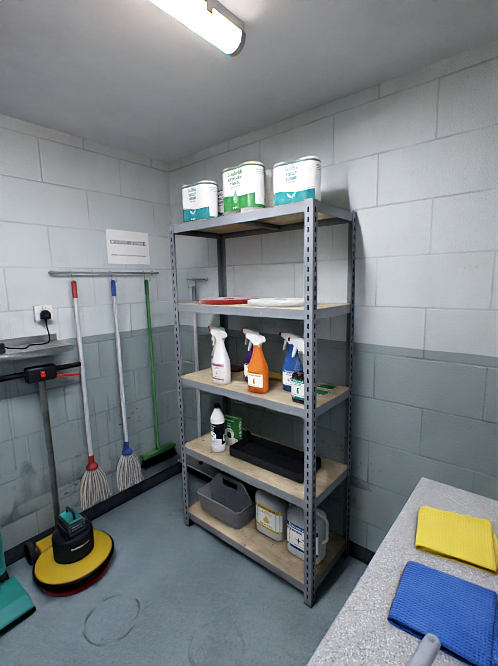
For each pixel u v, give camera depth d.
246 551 1.824
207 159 2.190
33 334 1.872
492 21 1.141
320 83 1.482
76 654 1.411
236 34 1.102
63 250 1.954
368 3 1.056
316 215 1.351
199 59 1.305
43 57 1.275
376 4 1.060
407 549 0.758
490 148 1.278
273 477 1.718
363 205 1.601
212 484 2.213
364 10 1.083
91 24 1.118
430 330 1.486
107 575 1.790
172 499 2.405
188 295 2.475
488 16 1.118
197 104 1.636
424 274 1.474
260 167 1.566
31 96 1.537
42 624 1.539
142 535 2.068
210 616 1.560
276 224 1.858
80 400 2.094
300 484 1.655
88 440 2.076
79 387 2.084
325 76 1.431
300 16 1.102
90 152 2.025
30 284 1.842
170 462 2.661
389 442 1.666
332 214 1.454
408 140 1.448
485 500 0.918
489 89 1.258
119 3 1.036
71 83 1.444
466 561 0.718
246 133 1.970
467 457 1.457
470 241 1.354
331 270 1.745
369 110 1.531
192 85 1.477
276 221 1.763
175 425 2.670
